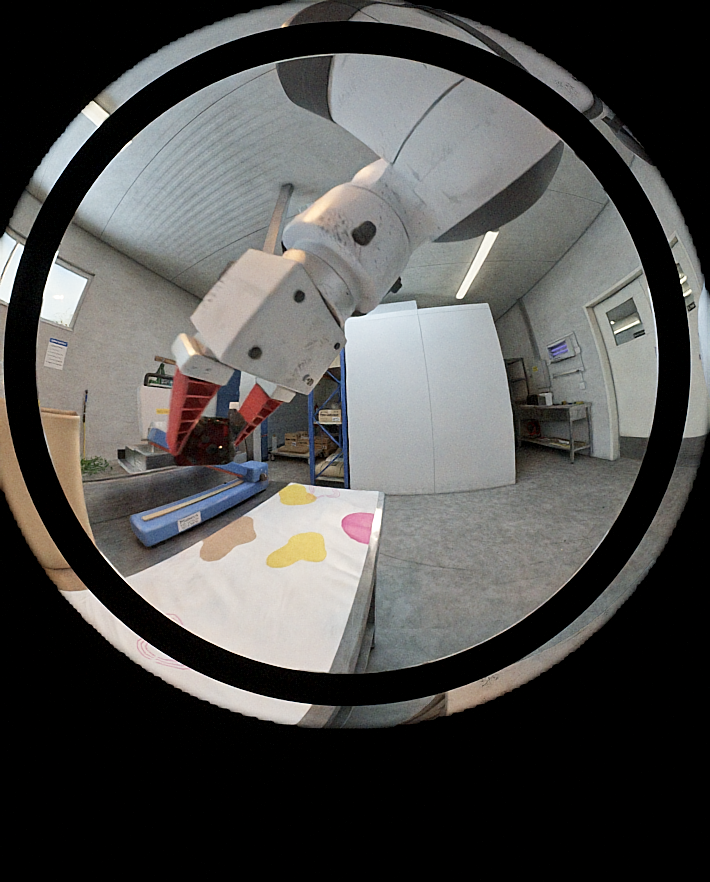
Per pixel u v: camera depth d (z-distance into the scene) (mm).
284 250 122
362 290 115
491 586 479
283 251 122
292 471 2674
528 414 2367
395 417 2022
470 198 64
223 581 163
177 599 98
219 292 85
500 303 3068
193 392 80
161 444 277
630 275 669
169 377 654
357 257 89
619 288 890
